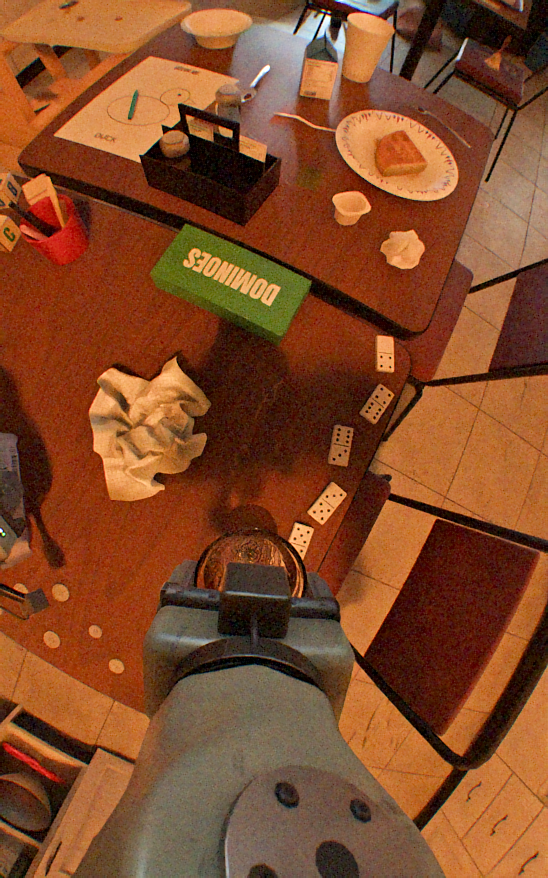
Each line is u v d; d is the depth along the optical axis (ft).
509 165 4.621
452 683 1.285
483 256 4.305
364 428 1.337
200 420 1.268
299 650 0.421
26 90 3.708
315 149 1.426
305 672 0.369
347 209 1.402
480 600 1.414
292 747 0.226
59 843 1.733
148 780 0.178
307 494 1.293
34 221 1.072
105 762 2.974
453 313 2.469
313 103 1.459
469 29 4.564
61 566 1.162
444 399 4.029
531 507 4.084
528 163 4.711
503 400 4.140
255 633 0.393
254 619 0.423
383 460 3.877
